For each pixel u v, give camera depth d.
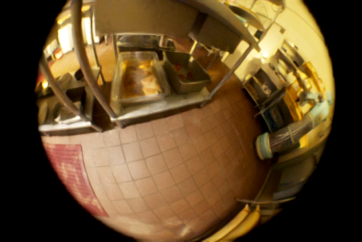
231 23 0.207
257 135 1.184
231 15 0.178
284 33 0.756
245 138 1.045
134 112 0.529
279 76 1.111
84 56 0.126
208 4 0.139
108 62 0.951
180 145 0.732
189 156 0.691
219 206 0.377
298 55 0.591
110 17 0.138
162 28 0.269
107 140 0.496
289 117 1.034
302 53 0.519
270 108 1.170
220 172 0.655
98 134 0.478
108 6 0.102
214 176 0.618
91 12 0.177
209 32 0.359
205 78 0.851
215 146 0.834
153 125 0.754
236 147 0.904
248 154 0.885
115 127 0.594
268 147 0.774
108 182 0.284
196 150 0.749
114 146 0.500
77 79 0.388
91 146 0.384
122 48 0.821
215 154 0.775
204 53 2.397
